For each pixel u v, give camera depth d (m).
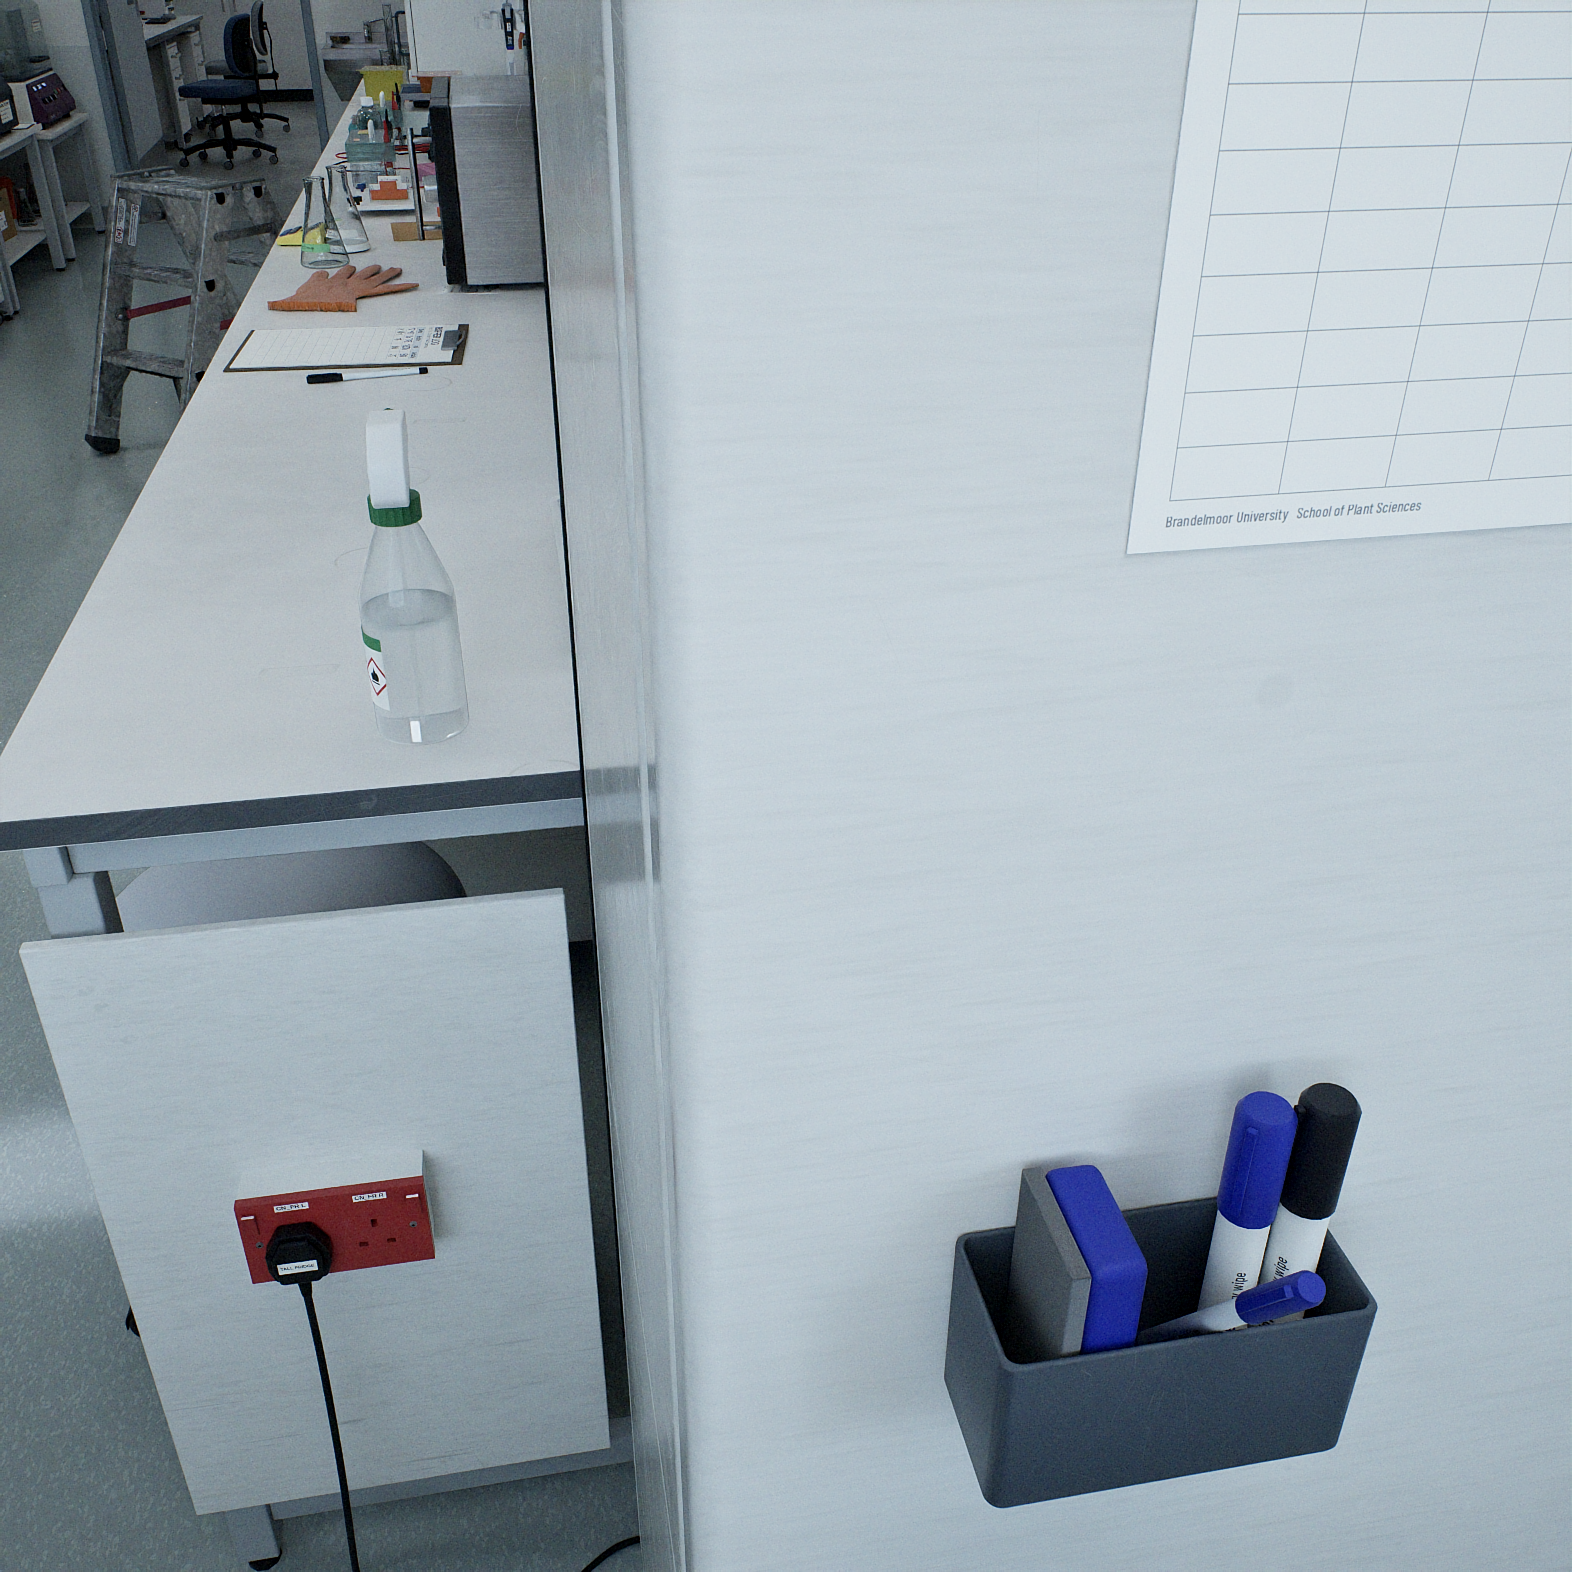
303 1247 1.178
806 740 0.421
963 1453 0.602
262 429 1.808
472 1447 1.426
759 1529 0.601
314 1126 1.198
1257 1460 0.536
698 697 0.408
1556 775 0.480
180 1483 1.584
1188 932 0.484
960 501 0.394
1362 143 0.365
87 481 4.340
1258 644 0.434
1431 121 0.366
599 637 0.673
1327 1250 0.535
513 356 2.107
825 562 0.395
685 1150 0.496
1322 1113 0.493
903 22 0.333
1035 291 0.369
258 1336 1.301
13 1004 2.273
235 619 1.326
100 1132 1.161
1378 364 0.396
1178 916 0.480
